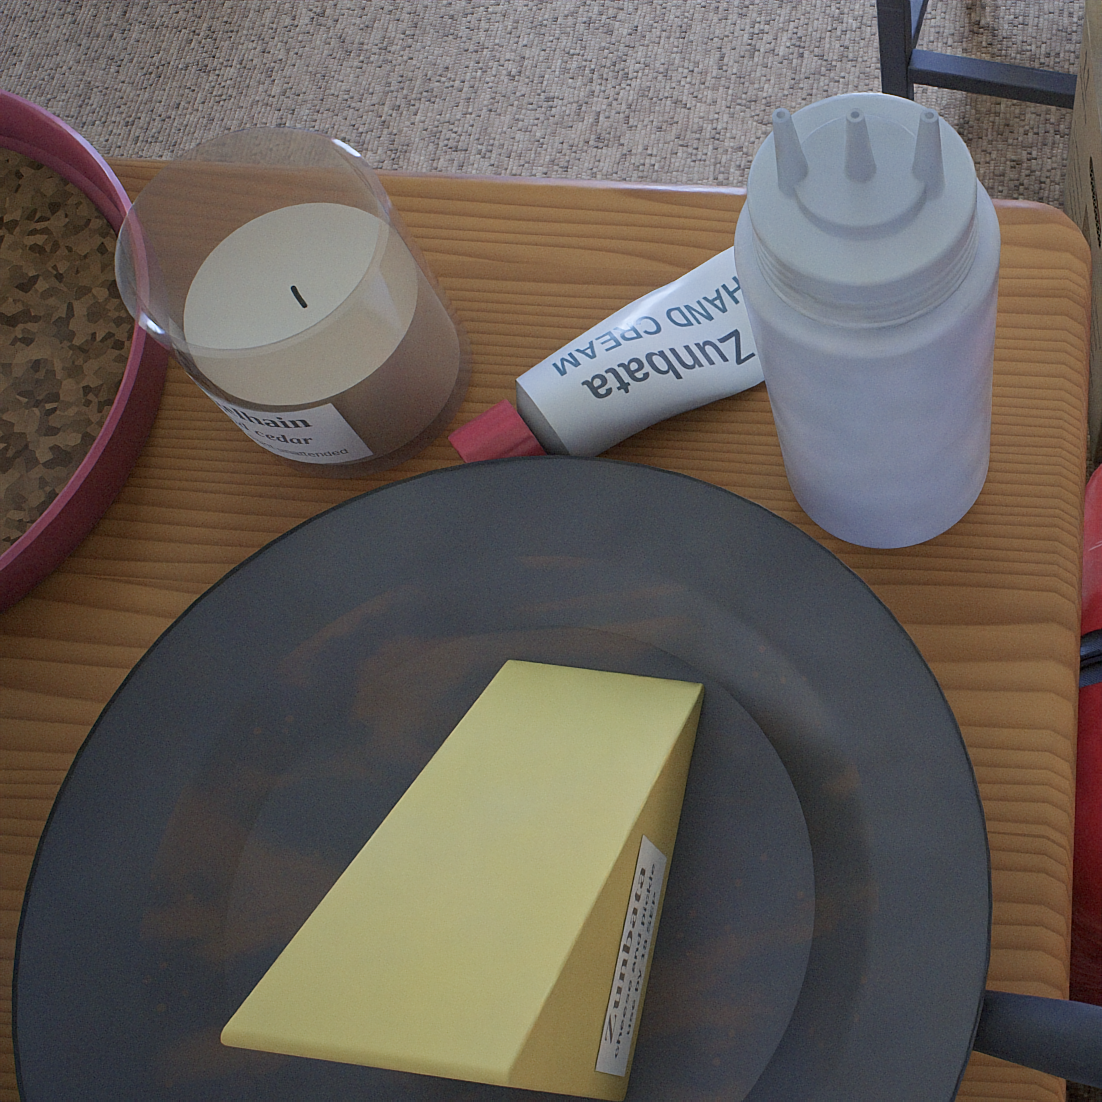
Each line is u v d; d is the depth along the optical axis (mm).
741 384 501
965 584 480
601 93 1724
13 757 465
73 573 488
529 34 1759
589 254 529
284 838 423
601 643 443
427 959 319
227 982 408
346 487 497
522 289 524
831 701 423
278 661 431
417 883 341
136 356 487
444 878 344
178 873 412
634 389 478
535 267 528
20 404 504
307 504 495
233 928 414
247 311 468
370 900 335
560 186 541
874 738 417
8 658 478
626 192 539
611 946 360
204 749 422
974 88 1572
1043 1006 386
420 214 537
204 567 488
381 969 315
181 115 1726
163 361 508
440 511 445
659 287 523
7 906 448
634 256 528
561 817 369
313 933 323
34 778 463
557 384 472
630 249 530
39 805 459
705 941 410
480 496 446
